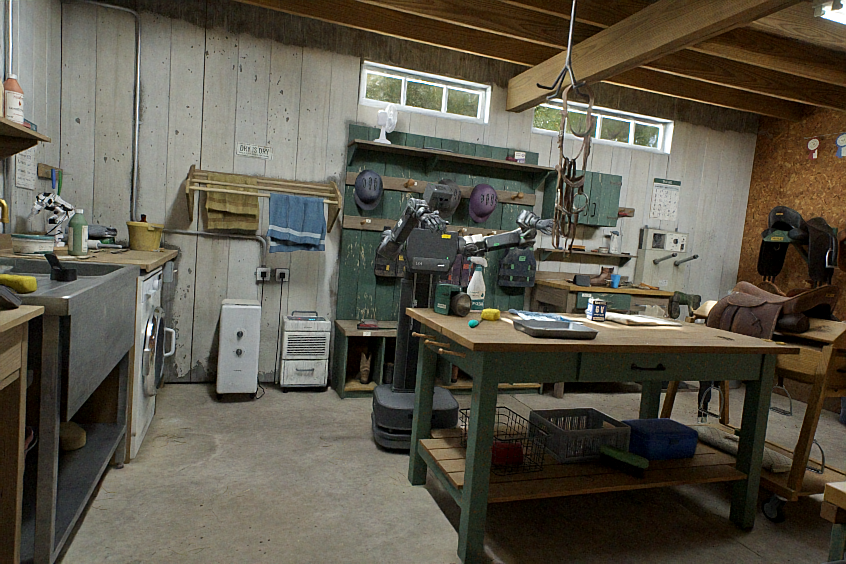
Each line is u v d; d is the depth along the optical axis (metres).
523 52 3.738
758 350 2.162
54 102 3.101
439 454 2.207
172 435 2.753
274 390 3.625
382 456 2.701
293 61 3.612
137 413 2.417
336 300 3.885
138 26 3.269
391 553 1.895
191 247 3.523
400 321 2.956
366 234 3.889
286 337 3.536
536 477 2.069
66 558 1.739
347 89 3.750
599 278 4.236
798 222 4.150
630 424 2.426
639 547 2.077
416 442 2.397
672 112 4.711
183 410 3.117
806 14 2.978
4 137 2.342
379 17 3.380
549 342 1.846
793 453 2.634
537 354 1.879
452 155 3.780
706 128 4.857
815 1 2.545
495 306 4.310
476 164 4.106
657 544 2.111
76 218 2.439
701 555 2.064
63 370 2.287
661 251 4.706
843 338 2.330
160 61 3.352
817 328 2.414
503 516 2.215
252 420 3.046
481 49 3.632
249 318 3.247
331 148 3.757
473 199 4.002
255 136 3.582
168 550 1.815
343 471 2.499
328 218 3.756
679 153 4.786
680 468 2.287
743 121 4.992
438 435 2.416
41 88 2.898
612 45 2.995
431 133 3.991
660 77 4.147
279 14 3.552
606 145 4.521
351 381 3.717
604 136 29.712
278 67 3.584
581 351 1.874
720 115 4.894
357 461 2.619
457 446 2.308
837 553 0.689
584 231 4.541
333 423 3.101
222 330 3.203
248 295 3.676
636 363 2.004
